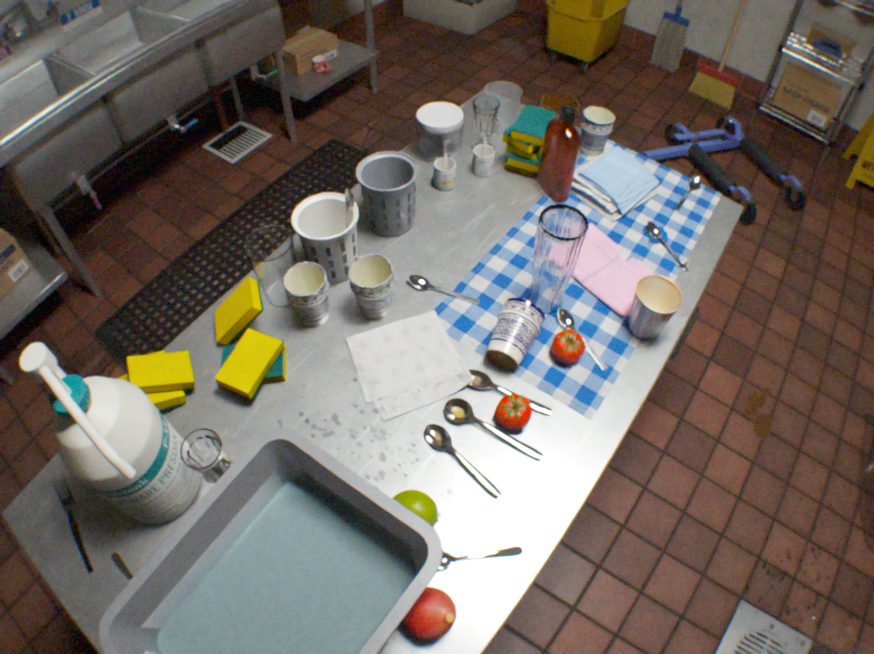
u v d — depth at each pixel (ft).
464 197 3.934
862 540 5.179
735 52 9.940
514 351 2.969
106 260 7.597
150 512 2.407
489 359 3.159
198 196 8.356
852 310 7.125
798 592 4.918
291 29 8.976
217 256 7.560
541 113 3.922
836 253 7.798
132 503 2.281
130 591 1.978
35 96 6.165
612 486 5.723
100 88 5.380
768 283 7.387
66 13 6.103
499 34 11.503
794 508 5.475
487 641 2.295
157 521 2.516
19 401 6.182
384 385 3.038
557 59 10.870
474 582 2.455
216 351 3.178
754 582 5.030
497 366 3.133
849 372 6.503
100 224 8.066
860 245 7.936
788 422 6.107
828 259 7.712
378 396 3.002
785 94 8.935
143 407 2.205
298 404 2.986
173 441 2.418
